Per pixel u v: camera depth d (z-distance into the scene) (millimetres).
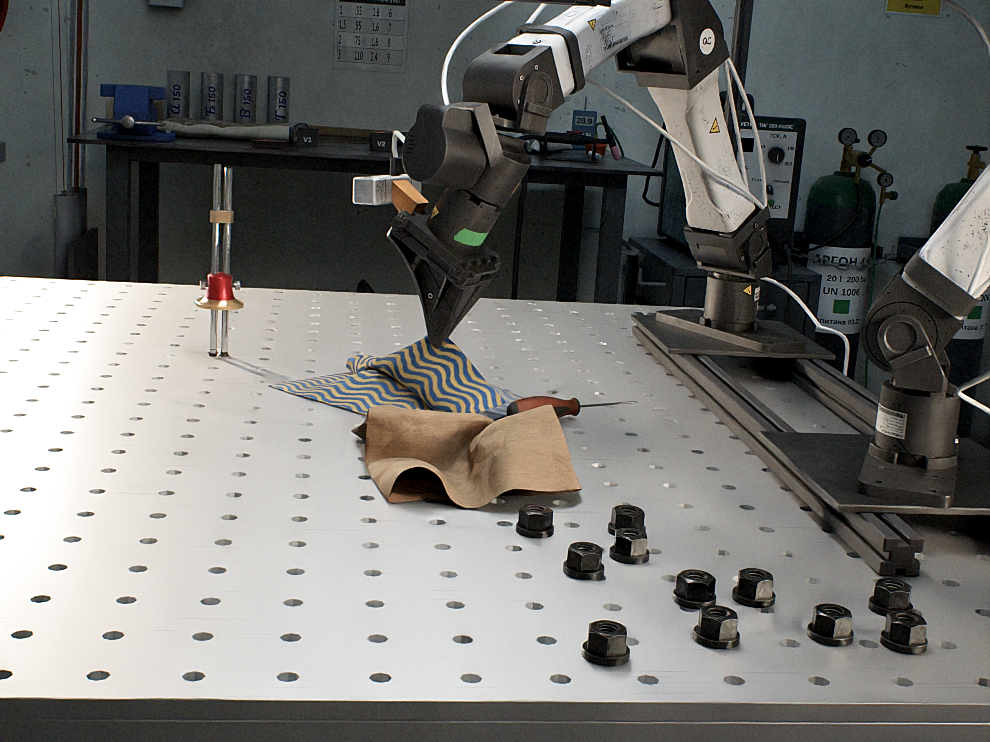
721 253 1546
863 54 4056
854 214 3924
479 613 847
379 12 3862
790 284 3457
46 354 1436
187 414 1246
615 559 951
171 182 3907
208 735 720
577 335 1724
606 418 1331
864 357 4285
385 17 3867
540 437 1076
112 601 828
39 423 1186
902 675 799
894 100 4100
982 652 840
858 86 4077
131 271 3954
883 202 3931
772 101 4057
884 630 848
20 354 1428
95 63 3806
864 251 3976
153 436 1171
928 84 4101
